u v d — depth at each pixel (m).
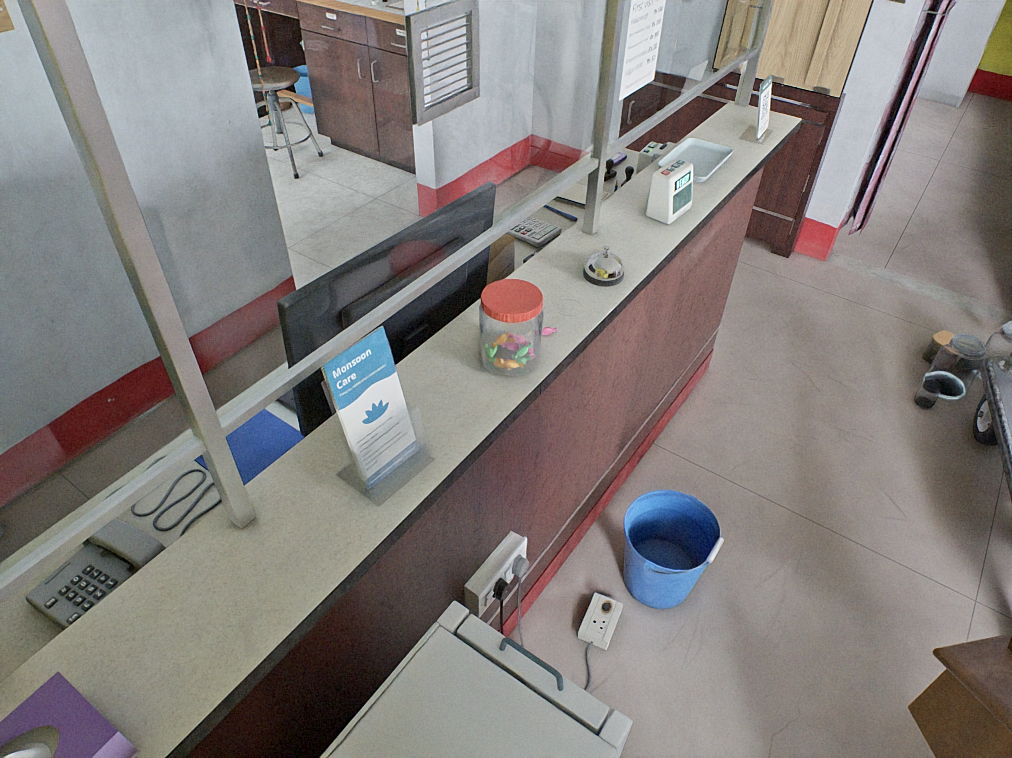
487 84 3.312
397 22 3.183
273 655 0.787
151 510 1.213
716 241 1.981
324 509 0.930
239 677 0.759
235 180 2.364
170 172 2.152
